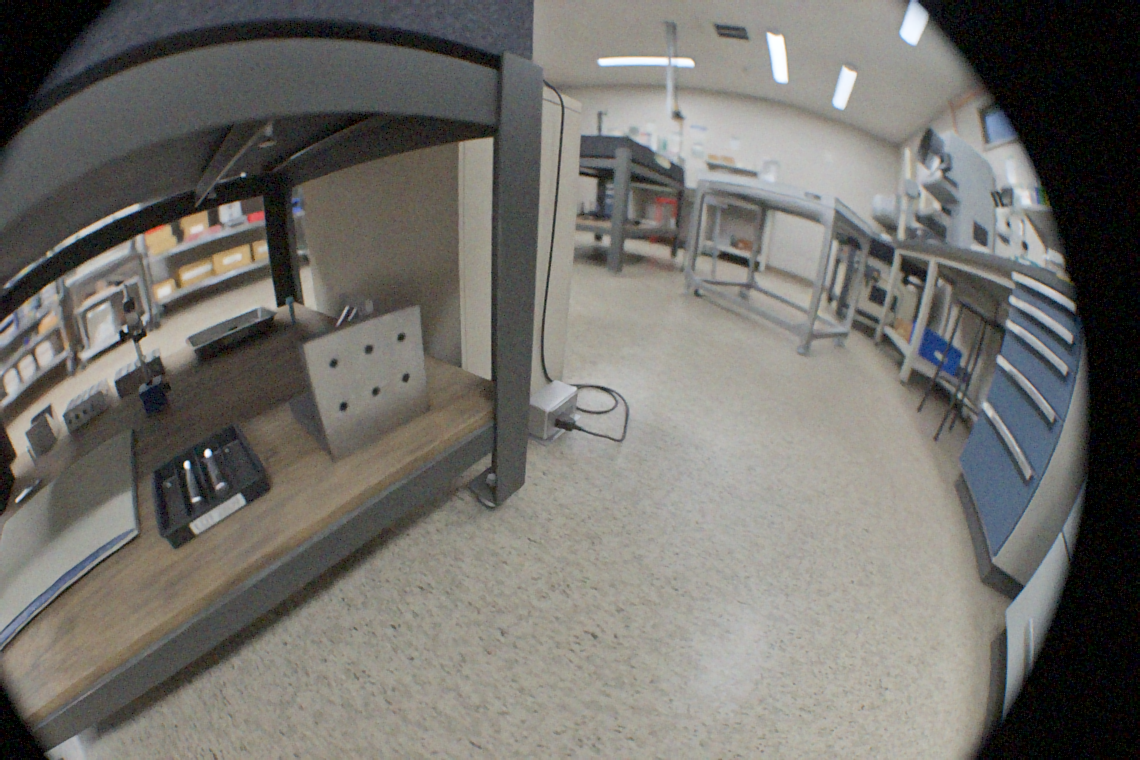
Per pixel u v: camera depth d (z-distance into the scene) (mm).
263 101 147
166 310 1980
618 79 3651
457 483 710
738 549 564
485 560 565
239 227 2163
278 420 487
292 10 108
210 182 426
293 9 108
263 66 128
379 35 187
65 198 144
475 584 527
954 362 977
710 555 560
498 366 479
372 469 412
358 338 386
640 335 1404
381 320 400
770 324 1758
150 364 588
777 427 890
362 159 560
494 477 653
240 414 497
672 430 871
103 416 470
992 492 323
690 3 1269
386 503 412
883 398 1100
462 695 378
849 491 657
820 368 1292
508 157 344
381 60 191
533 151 367
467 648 437
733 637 424
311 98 173
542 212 699
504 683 396
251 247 2304
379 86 206
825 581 470
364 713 339
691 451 802
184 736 211
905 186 963
